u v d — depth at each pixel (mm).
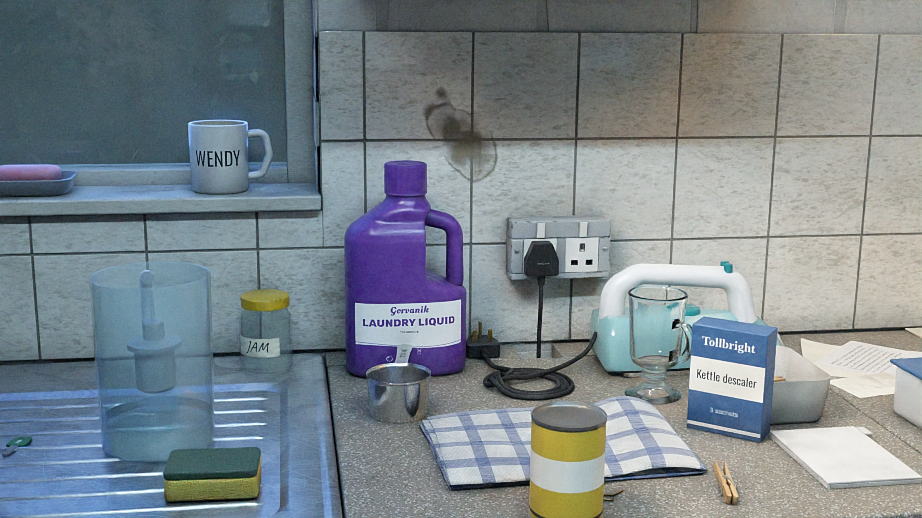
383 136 1564
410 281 1474
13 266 1524
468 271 1627
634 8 1584
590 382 1497
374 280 1469
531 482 1085
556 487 1060
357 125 1555
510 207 1615
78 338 1559
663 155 1634
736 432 1307
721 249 1681
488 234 1619
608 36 1583
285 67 1624
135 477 1204
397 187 1465
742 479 1195
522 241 1591
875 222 1710
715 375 1307
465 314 1521
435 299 1486
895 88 1668
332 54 1528
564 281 1653
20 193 1509
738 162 1655
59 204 1500
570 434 1045
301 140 1649
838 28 1640
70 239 1528
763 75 1631
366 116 1554
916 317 1757
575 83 1590
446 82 1561
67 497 1154
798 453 1245
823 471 1197
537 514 1080
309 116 1644
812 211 1690
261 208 1543
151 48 1616
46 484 1184
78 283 1543
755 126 1647
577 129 1606
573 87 1591
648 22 1592
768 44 1622
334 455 1252
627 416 1305
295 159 1654
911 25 1656
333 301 1605
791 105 1648
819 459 1229
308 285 1594
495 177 1602
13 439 1294
